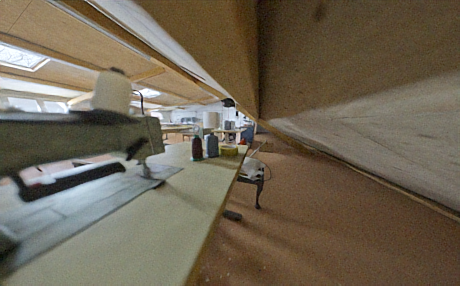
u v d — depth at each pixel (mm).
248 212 908
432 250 645
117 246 139
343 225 799
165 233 156
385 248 653
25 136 133
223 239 697
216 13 89
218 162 436
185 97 6818
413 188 996
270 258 601
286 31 227
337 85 294
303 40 225
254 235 723
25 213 187
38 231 157
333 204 1005
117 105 170
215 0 80
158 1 80
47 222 171
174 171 352
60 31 2054
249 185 1301
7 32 1977
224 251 632
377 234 736
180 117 10494
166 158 480
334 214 895
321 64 257
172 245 141
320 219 847
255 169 898
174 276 113
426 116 235
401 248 654
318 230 760
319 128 825
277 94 625
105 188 259
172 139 4758
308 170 1728
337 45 198
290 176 1528
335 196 1116
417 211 932
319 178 1479
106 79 162
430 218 864
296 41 236
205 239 149
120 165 194
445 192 624
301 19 191
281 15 203
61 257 128
